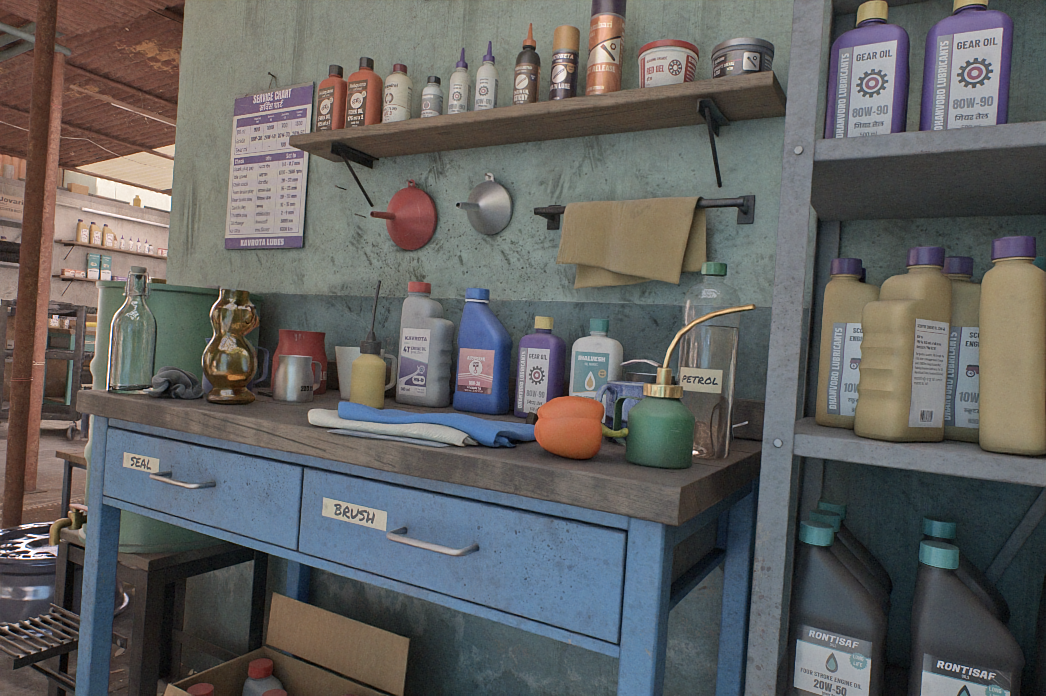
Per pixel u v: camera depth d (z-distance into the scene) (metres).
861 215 1.074
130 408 1.143
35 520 3.192
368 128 1.450
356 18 1.680
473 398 1.317
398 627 1.553
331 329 1.686
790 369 0.816
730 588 1.132
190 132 1.987
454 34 1.531
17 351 2.480
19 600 2.024
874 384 0.808
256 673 1.415
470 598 0.825
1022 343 0.728
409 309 1.401
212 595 1.872
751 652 0.827
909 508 1.068
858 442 0.781
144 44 4.143
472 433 0.864
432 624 1.507
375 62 1.644
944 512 1.045
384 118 1.469
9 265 5.954
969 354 0.858
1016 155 0.743
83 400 1.213
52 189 3.689
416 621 1.529
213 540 1.555
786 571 1.153
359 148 1.556
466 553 0.799
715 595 1.209
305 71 1.761
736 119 1.206
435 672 1.499
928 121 0.816
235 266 1.870
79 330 5.391
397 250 1.591
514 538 0.798
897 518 1.075
